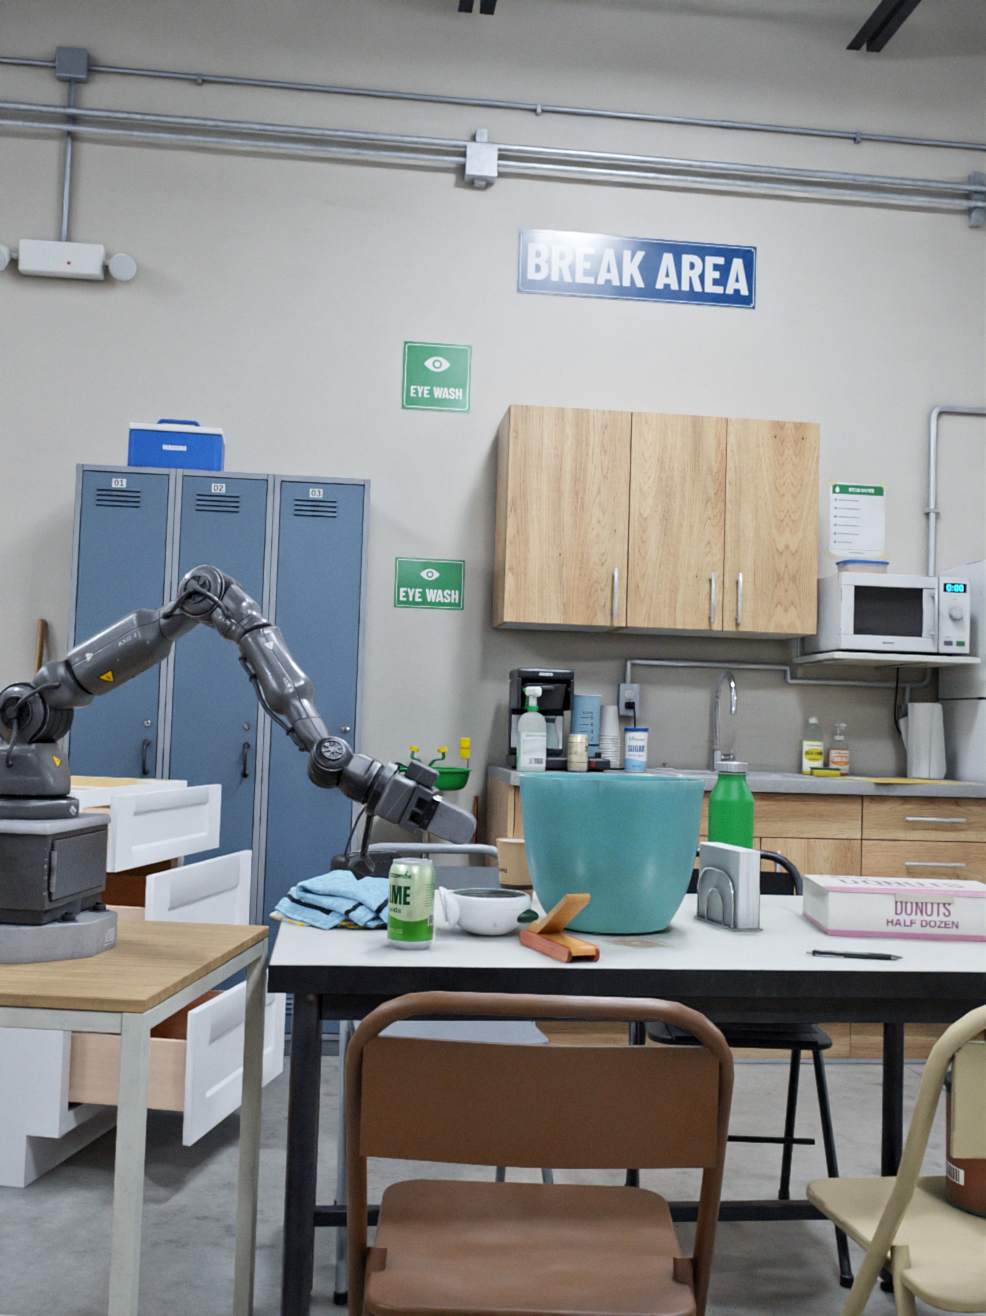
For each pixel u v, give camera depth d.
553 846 1.987
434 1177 3.010
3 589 4.450
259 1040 1.946
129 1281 1.431
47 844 1.640
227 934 1.891
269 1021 3.334
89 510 4.046
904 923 2.054
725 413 4.789
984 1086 1.365
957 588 4.417
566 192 4.757
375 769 1.541
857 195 4.829
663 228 4.795
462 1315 1.337
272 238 4.620
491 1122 1.292
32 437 4.486
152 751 4.033
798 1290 2.464
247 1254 1.930
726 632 4.491
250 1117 1.941
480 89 4.738
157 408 4.542
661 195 4.800
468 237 4.705
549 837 1.991
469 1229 1.548
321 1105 3.540
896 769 4.800
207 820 3.415
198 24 4.626
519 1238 1.526
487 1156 1.291
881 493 4.845
